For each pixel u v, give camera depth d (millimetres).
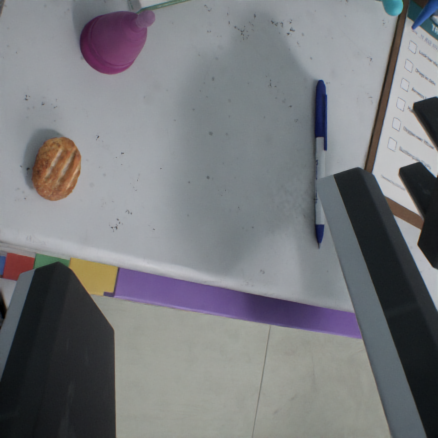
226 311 558
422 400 60
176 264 489
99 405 99
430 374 62
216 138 513
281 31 554
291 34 560
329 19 585
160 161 486
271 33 548
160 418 1528
